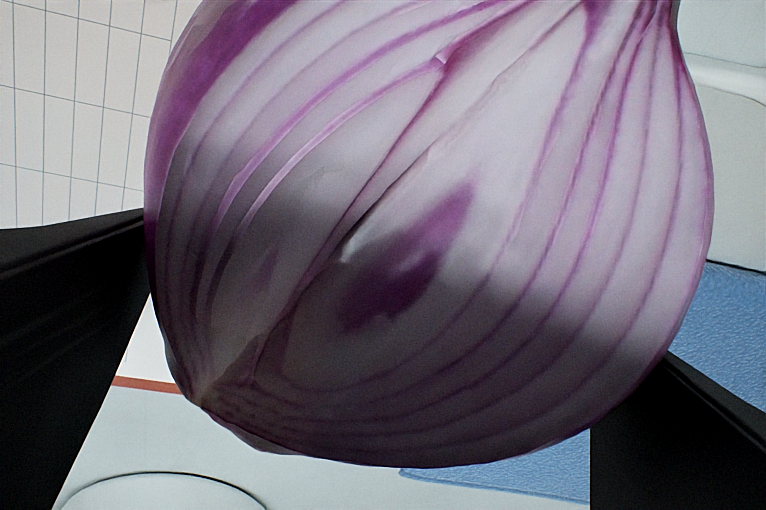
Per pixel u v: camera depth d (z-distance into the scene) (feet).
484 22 0.282
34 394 0.265
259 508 1.242
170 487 1.160
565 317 0.290
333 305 0.330
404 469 1.130
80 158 0.738
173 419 1.087
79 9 0.631
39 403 0.271
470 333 0.303
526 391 0.294
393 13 0.262
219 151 0.265
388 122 0.291
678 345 0.924
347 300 0.328
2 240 0.252
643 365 0.275
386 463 0.316
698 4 0.666
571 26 0.293
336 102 0.272
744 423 0.261
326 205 0.307
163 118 0.262
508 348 0.297
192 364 0.339
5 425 0.249
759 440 0.250
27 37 0.647
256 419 0.343
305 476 1.217
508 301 0.297
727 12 0.673
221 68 0.244
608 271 0.285
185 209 0.276
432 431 0.309
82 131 0.716
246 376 0.345
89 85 0.682
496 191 0.304
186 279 0.303
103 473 1.184
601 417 0.288
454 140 0.312
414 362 0.312
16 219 0.790
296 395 0.335
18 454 0.265
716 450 0.266
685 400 0.293
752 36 0.691
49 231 0.277
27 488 0.281
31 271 0.239
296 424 0.335
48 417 0.283
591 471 0.359
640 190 0.283
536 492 1.190
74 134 0.718
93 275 0.290
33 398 0.265
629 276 0.281
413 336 0.313
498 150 0.304
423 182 0.316
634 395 0.333
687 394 0.292
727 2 0.666
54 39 0.649
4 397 0.243
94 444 1.125
